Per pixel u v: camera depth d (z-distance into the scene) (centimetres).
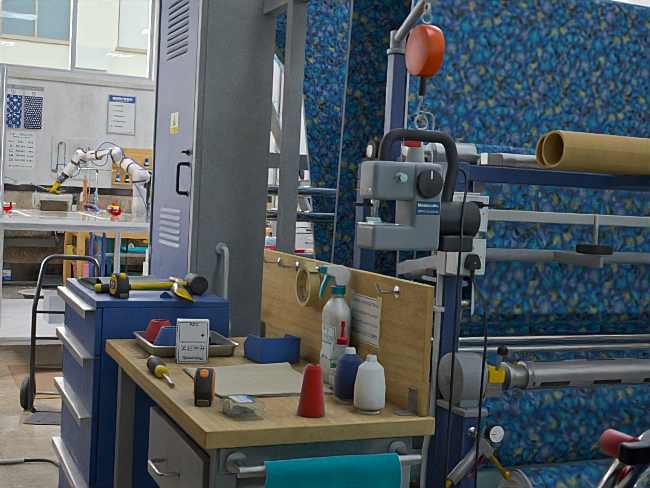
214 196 312.6
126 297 252.2
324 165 374.3
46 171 1030.5
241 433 160.2
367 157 276.0
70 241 870.5
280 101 865.1
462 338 266.2
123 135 1061.4
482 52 306.4
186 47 322.8
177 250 326.7
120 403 240.3
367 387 175.0
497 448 258.7
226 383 194.2
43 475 361.3
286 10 305.8
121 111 1057.9
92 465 247.9
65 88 1032.4
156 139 360.9
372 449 173.7
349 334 201.3
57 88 1029.0
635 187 253.7
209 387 175.0
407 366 180.9
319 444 169.2
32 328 454.4
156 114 361.8
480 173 233.7
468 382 221.6
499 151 262.3
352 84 341.2
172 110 338.7
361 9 338.7
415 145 208.2
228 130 312.9
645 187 239.5
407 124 297.2
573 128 323.3
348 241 348.6
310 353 225.9
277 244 296.1
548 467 240.0
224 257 308.1
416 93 297.7
